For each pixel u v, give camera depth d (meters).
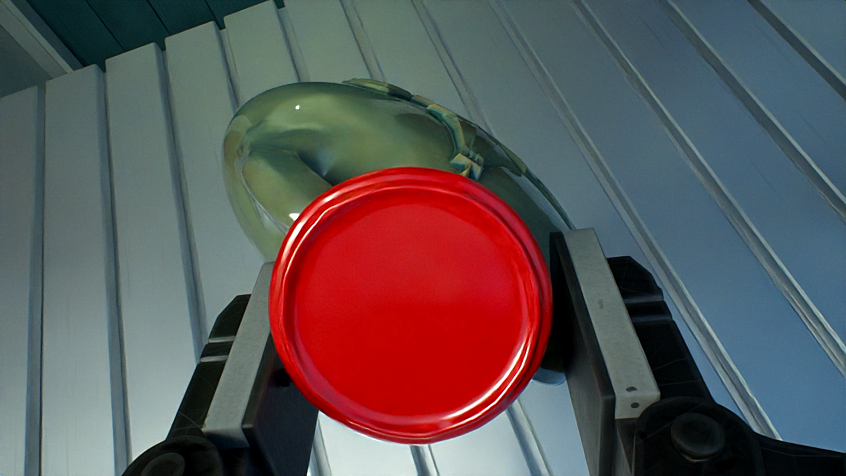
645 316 0.086
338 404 0.084
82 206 0.462
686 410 0.066
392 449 0.335
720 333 0.336
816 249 0.350
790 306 0.337
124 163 0.477
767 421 0.311
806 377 0.318
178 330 0.395
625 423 0.072
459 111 0.446
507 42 0.473
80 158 0.488
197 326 0.401
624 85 0.433
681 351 0.080
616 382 0.072
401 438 0.085
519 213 0.117
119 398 0.385
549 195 0.144
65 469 0.361
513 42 0.473
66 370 0.394
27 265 0.443
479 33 0.482
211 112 0.489
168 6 1.164
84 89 0.530
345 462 0.336
